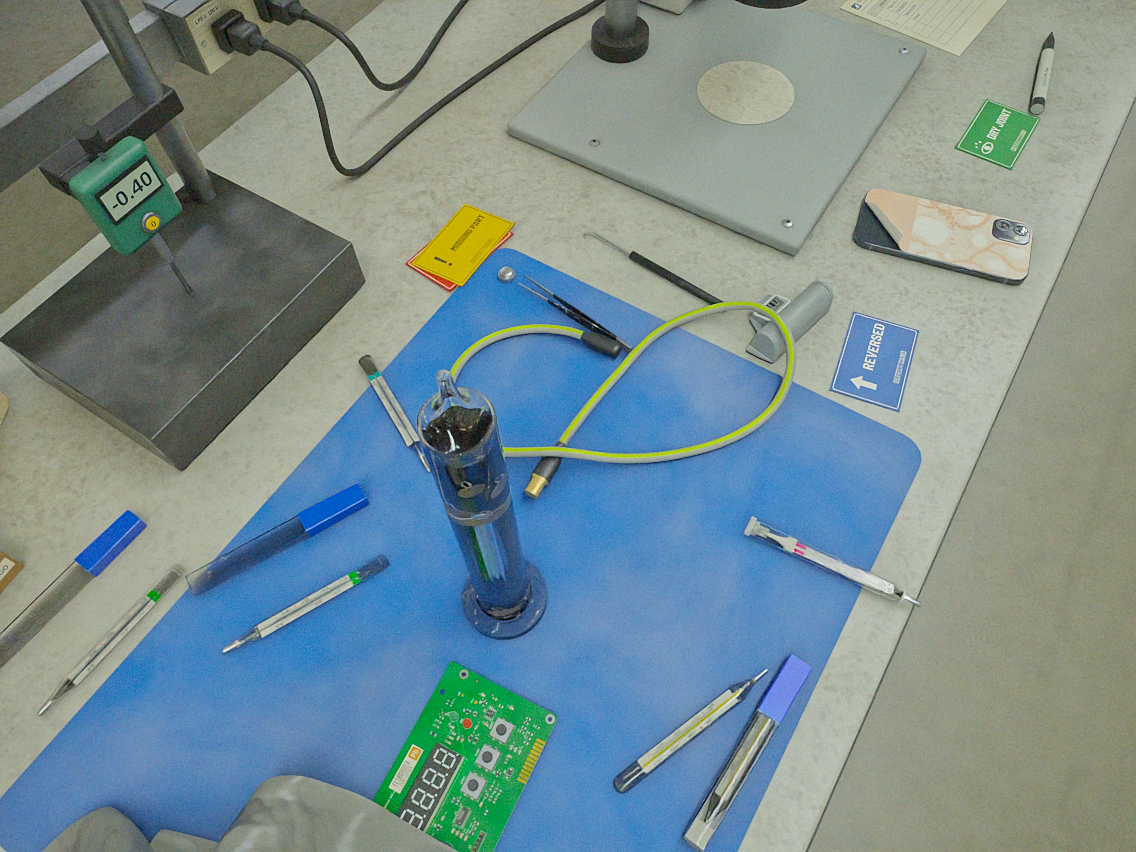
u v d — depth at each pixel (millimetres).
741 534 588
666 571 575
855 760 1347
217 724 529
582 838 491
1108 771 1330
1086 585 1489
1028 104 817
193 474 625
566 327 674
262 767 516
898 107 819
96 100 674
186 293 646
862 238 721
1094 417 1666
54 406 659
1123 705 1382
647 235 739
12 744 528
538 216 754
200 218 688
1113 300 1817
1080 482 1593
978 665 1420
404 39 892
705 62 836
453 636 555
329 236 674
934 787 1324
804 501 600
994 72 843
